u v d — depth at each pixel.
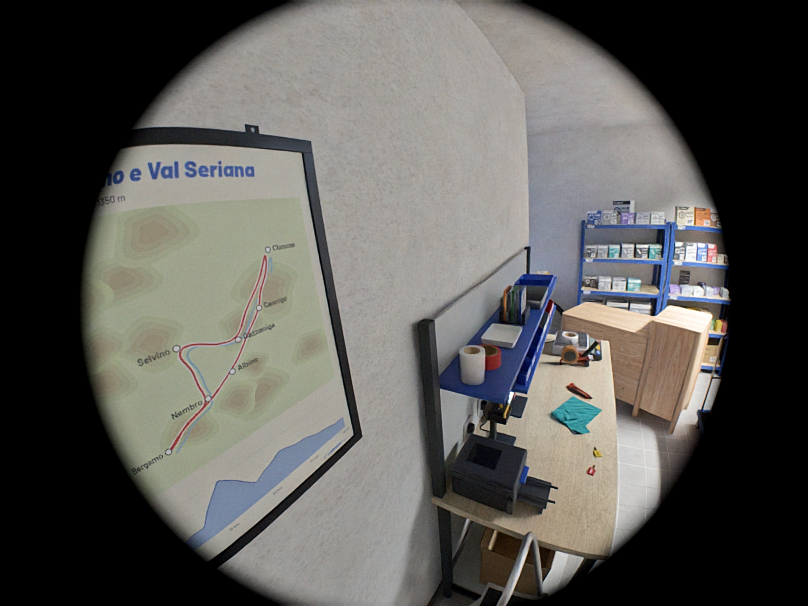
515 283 1.804
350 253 0.597
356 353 0.639
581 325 2.692
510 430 1.315
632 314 2.595
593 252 3.088
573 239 3.504
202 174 0.339
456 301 1.113
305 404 0.518
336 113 0.528
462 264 1.135
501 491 0.895
